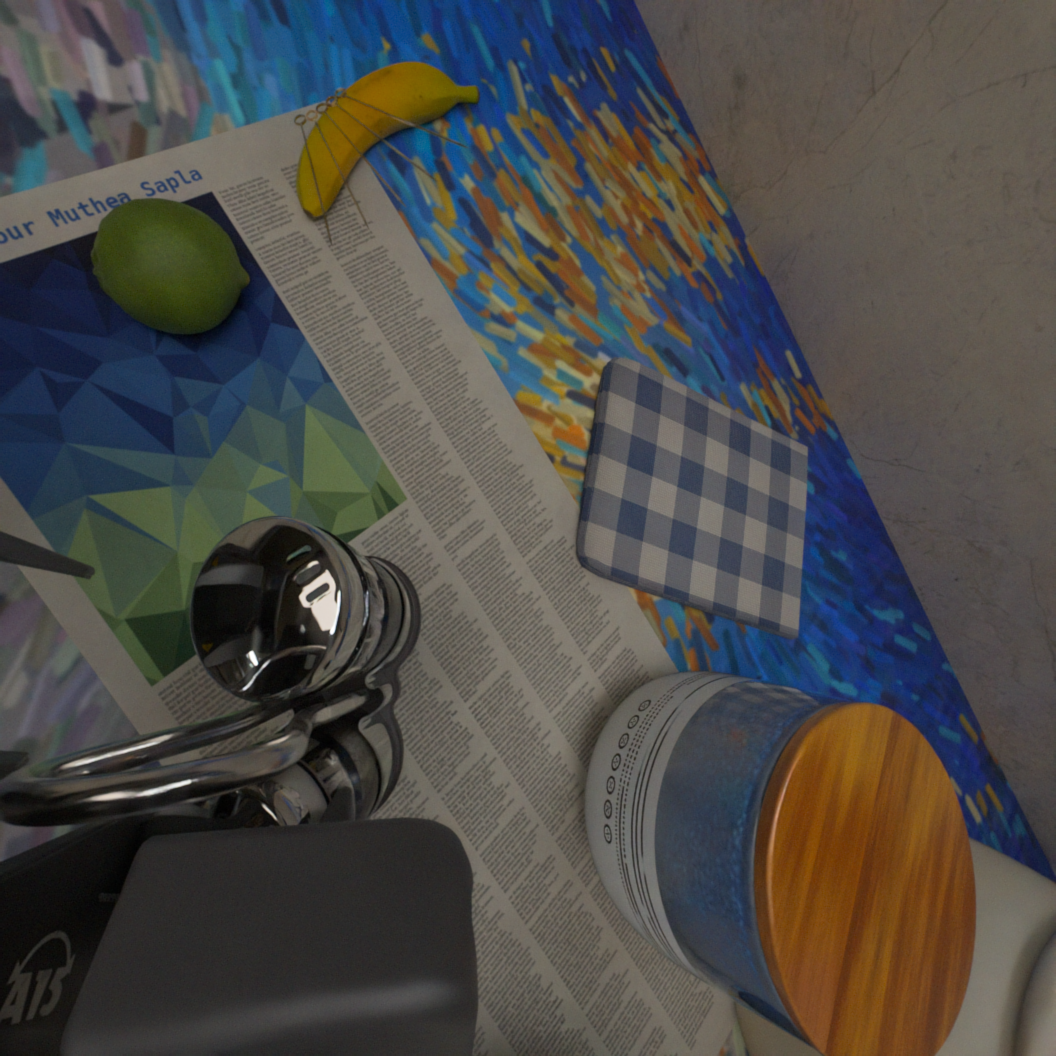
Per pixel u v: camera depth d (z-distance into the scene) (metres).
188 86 0.359
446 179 0.424
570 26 0.504
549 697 0.386
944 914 0.256
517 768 0.368
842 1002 0.225
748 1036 0.371
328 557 0.123
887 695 0.522
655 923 0.289
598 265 0.469
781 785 0.232
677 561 0.433
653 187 0.512
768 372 0.531
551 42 0.491
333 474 0.353
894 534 0.557
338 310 0.372
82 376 0.308
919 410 0.488
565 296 0.450
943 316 0.444
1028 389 0.420
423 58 0.434
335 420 0.359
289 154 0.377
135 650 0.297
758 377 0.524
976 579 0.510
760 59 0.475
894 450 0.521
